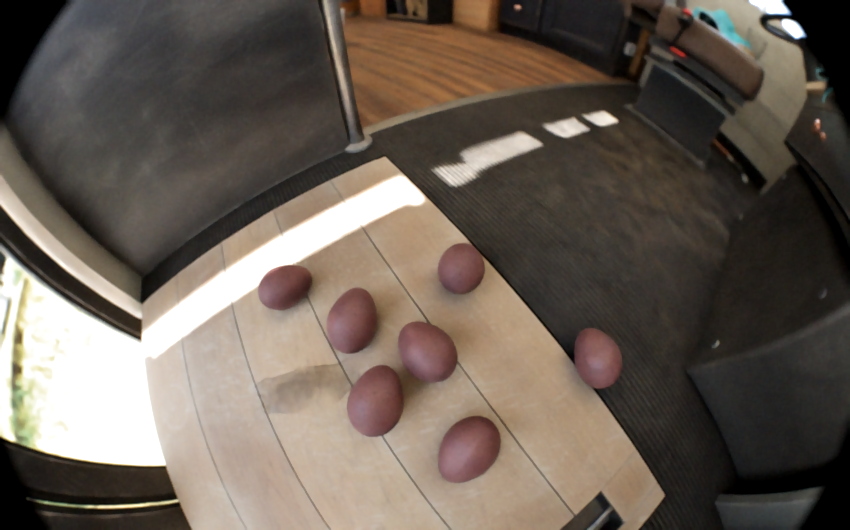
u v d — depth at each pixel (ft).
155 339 1.025
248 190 1.442
